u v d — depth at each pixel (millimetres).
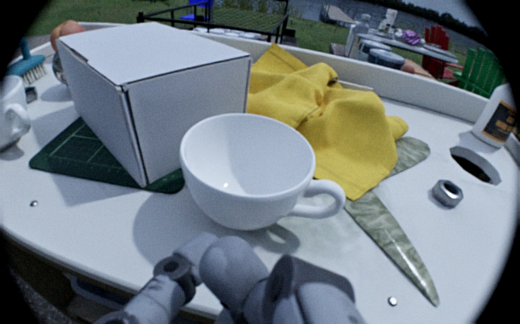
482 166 360
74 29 434
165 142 210
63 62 249
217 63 212
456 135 400
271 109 295
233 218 153
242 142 226
